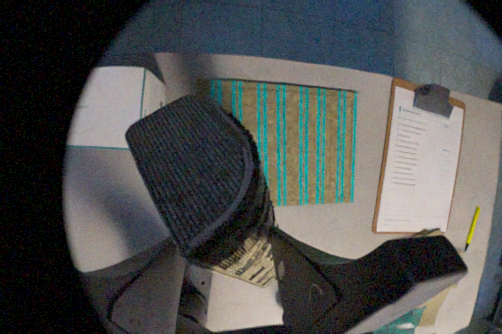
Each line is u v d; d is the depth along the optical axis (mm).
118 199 315
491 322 1833
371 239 456
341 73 387
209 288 366
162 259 83
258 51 1026
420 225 484
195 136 108
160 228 340
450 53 1348
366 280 50
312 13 1067
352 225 438
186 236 85
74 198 291
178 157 103
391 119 425
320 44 1104
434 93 427
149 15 851
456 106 470
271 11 1011
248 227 106
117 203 315
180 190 94
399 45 1232
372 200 443
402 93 424
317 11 1072
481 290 1828
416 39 1259
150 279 70
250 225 108
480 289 1819
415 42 1260
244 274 153
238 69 339
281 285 122
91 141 226
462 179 510
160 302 79
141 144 107
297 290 95
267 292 408
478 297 1832
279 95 359
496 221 1733
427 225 490
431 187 478
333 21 1103
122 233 323
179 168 101
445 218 503
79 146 221
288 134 373
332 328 67
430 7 1258
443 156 476
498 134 532
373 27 1170
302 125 377
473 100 488
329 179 406
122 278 52
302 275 89
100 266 317
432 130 457
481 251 576
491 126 519
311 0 1054
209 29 947
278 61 354
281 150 374
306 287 85
